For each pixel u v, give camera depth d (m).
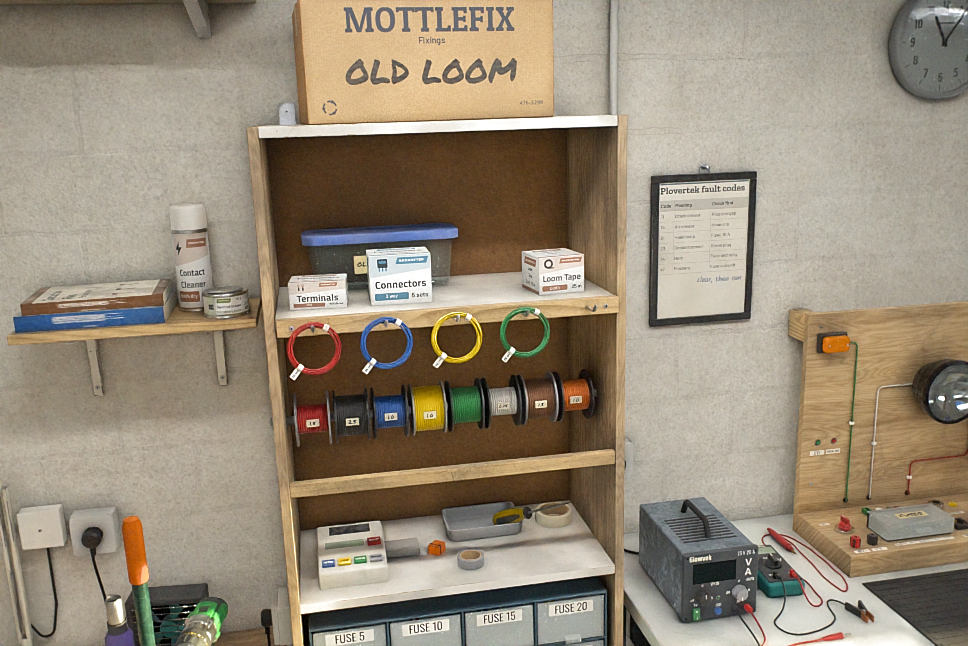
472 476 1.628
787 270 2.008
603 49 1.814
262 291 1.477
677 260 1.941
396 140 1.766
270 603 1.950
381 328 1.511
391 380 1.877
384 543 1.738
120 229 1.714
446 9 1.447
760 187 1.949
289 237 1.769
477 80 1.485
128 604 1.750
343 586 1.675
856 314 1.954
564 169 1.845
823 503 2.050
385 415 1.659
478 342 1.519
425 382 1.892
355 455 1.899
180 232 1.637
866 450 2.039
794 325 2.013
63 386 1.760
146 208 1.714
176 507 1.860
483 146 1.802
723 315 1.988
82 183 1.682
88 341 1.731
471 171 1.809
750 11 1.856
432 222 1.817
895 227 2.036
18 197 1.666
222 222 1.748
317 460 1.886
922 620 1.688
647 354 1.988
